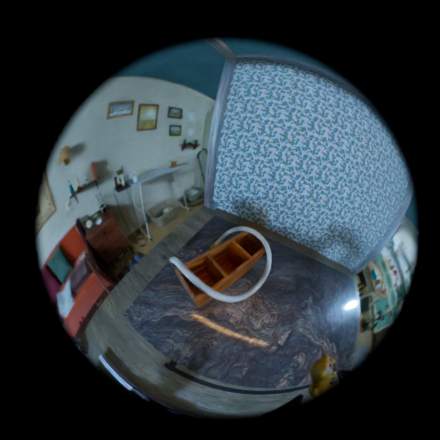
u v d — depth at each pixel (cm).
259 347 19.5
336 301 29.0
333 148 23.0
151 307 23.9
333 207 37.1
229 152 46.5
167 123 101.0
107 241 73.4
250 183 52.1
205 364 14.0
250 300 32.3
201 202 226.2
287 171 40.5
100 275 50.3
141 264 33.9
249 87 20.2
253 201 57.2
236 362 15.4
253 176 49.3
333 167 27.9
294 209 48.9
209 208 68.7
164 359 12.0
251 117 31.5
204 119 153.9
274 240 56.3
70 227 32.7
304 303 31.0
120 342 9.3
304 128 25.0
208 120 154.7
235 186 56.6
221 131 40.8
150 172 108.6
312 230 49.5
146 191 139.3
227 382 9.0
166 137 117.6
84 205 49.6
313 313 27.0
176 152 153.5
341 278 39.4
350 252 40.5
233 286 35.6
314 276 41.0
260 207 57.4
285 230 57.9
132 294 24.5
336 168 27.2
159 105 66.6
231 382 9.1
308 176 36.9
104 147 45.0
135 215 136.2
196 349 17.6
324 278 40.0
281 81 12.3
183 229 52.0
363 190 22.3
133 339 13.0
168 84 43.5
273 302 32.0
